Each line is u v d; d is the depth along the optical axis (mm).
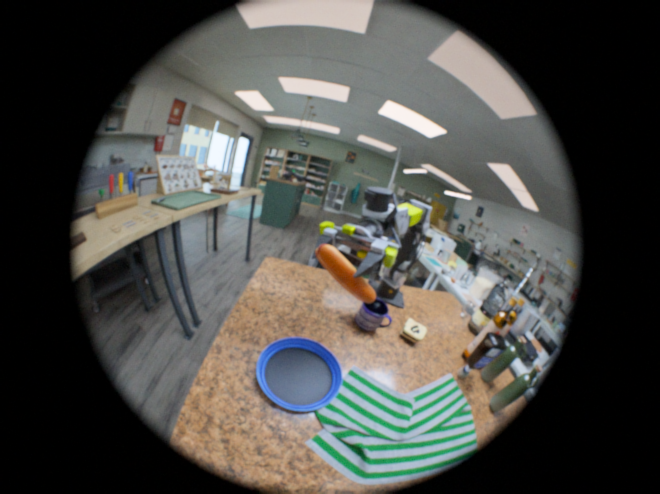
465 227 5361
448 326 526
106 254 185
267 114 3636
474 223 4749
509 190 2254
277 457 97
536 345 295
